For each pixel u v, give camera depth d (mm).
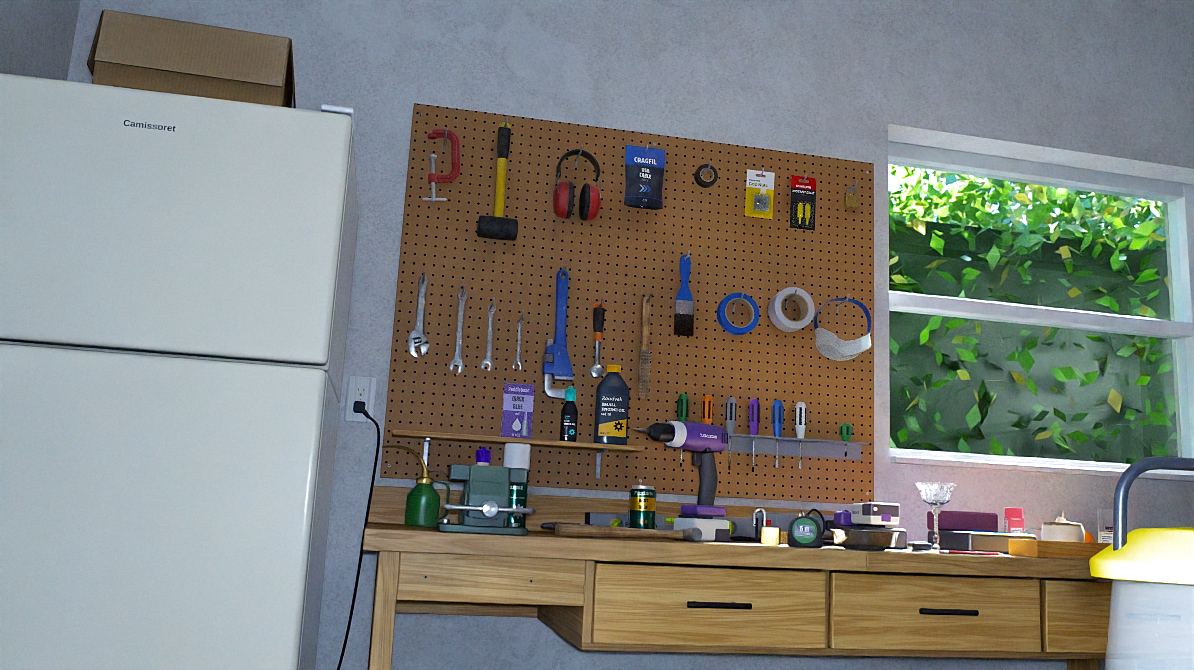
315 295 1793
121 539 1656
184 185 1777
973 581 2103
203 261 1762
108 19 2010
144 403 1700
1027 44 3130
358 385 2510
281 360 1770
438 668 2438
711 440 2287
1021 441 4117
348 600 2422
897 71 3010
